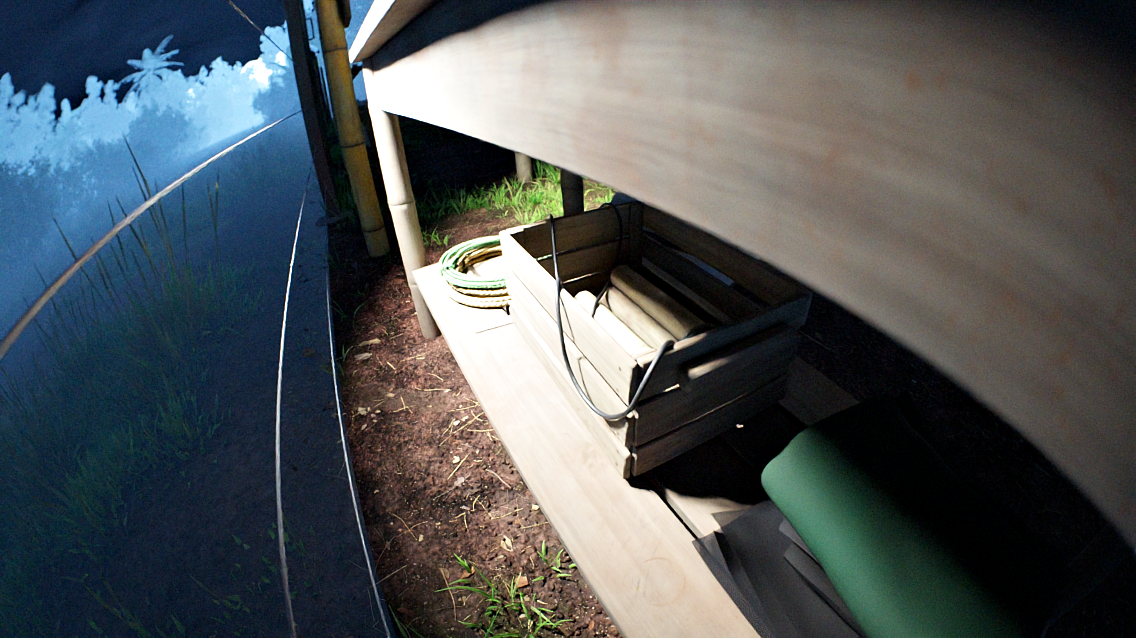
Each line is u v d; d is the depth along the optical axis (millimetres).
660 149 152
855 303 101
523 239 760
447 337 861
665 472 568
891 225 83
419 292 1167
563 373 657
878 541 312
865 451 395
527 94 230
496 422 668
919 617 249
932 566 281
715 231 143
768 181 114
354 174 1573
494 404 700
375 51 697
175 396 1153
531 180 2466
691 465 572
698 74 120
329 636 578
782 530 398
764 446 582
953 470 379
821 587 343
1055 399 50
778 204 114
